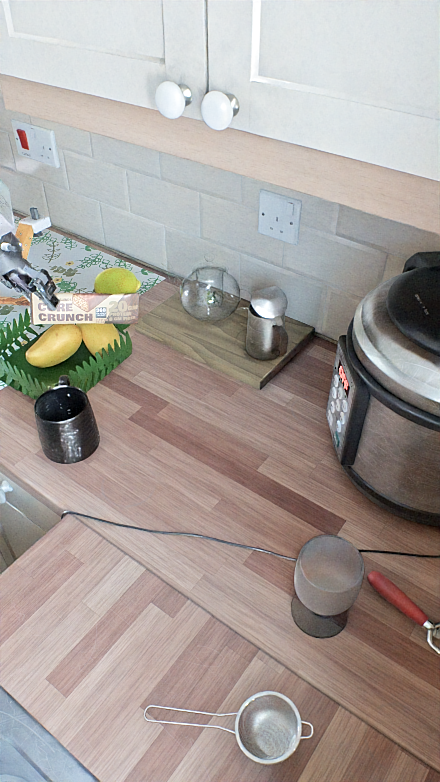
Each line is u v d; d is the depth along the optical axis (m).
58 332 1.041
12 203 1.561
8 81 0.838
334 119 0.568
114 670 0.682
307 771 0.603
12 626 0.721
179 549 0.804
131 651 0.699
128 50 0.676
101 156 1.250
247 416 0.995
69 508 0.855
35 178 1.440
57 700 0.656
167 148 0.728
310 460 0.923
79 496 0.871
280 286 1.150
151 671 0.682
